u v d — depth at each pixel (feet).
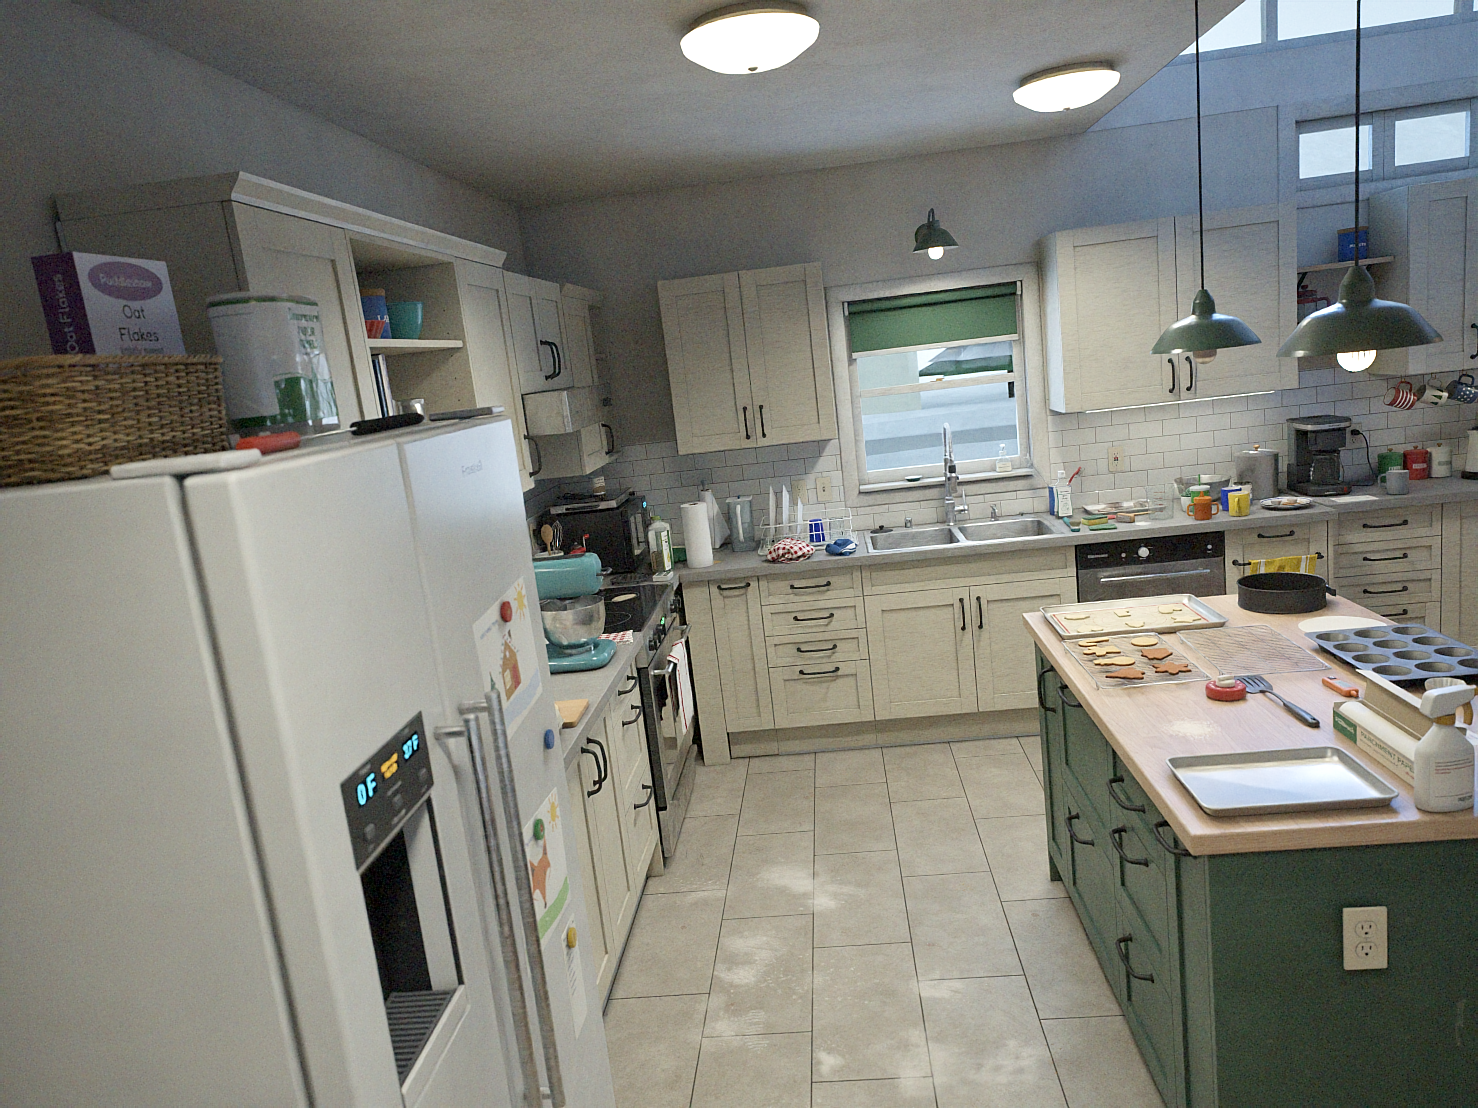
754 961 10.546
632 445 16.845
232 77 8.435
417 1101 4.120
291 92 9.020
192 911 3.576
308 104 9.430
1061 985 9.621
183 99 7.736
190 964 3.617
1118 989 8.676
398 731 4.232
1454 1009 6.114
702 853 12.971
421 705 4.491
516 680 5.778
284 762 3.444
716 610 15.257
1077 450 16.357
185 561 3.337
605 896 9.722
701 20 8.217
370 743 3.992
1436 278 14.505
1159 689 8.310
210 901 3.564
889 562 14.804
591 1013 6.636
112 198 6.199
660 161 13.844
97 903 3.595
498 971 5.097
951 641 15.125
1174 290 14.746
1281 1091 6.294
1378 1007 6.145
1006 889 11.346
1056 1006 9.338
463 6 7.444
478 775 4.604
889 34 9.316
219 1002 3.638
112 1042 3.699
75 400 3.653
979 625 15.011
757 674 15.404
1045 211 15.716
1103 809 8.663
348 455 4.046
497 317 11.084
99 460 3.788
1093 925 9.494
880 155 15.323
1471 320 14.555
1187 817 6.192
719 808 14.207
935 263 15.972
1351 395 15.914
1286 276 14.608
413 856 4.571
